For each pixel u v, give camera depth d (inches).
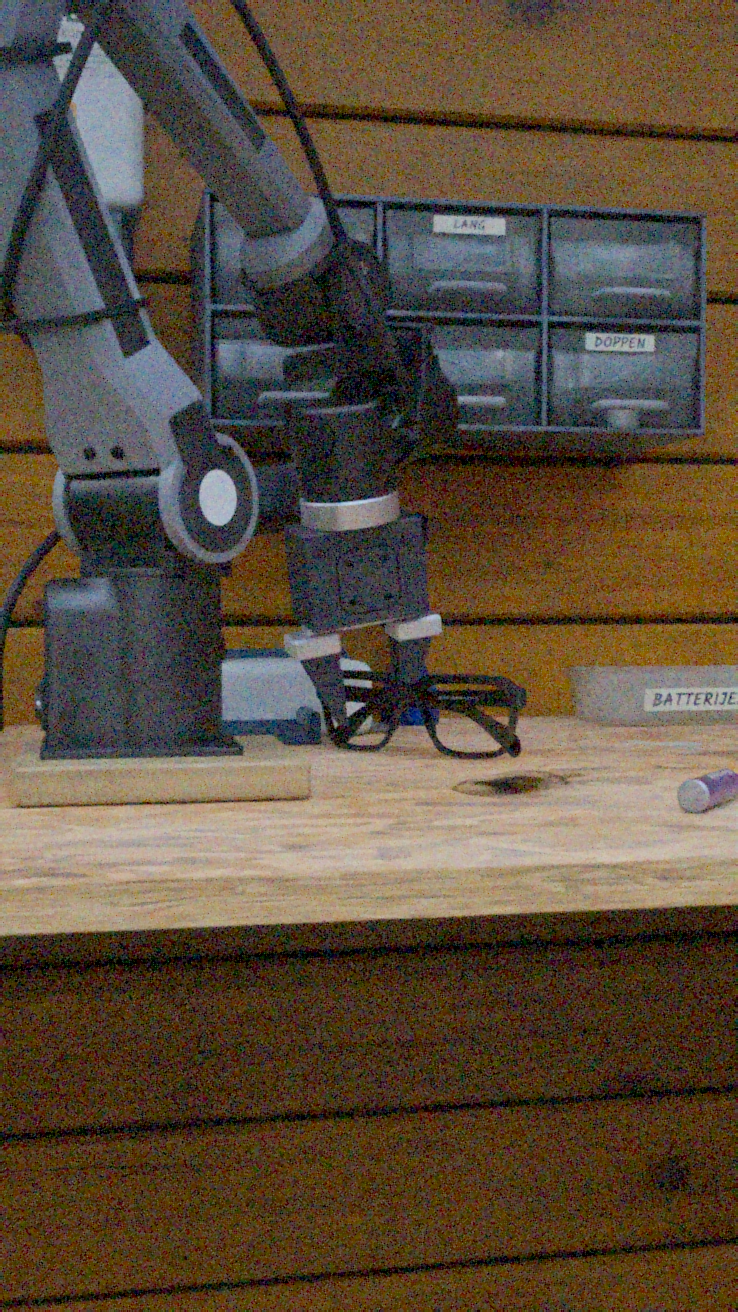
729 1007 48.30
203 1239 45.44
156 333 44.07
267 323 33.02
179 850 21.89
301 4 44.43
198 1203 45.37
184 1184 45.27
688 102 46.79
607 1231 47.87
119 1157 44.87
